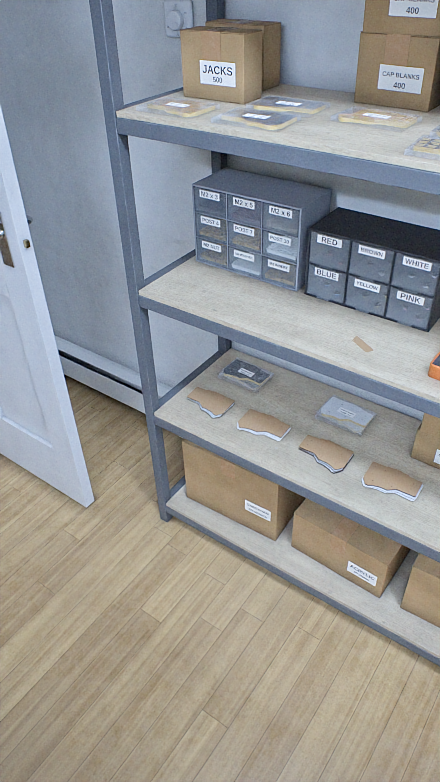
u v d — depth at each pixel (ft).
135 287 4.730
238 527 6.098
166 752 4.709
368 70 3.775
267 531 5.923
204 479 6.052
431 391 3.648
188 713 4.950
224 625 5.586
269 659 5.310
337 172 3.201
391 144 3.155
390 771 4.549
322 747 4.708
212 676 5.199
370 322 4.292
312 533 5.546
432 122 3.502
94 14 3.567
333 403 5.515
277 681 5.149
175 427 5.470
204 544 6.333
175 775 4.573
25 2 5.556
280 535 6.004
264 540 5.960
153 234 6.217
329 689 5.079
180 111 3.725
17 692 5.114
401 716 4.878
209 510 6.285
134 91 5.369
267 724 4.864
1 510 6.767
